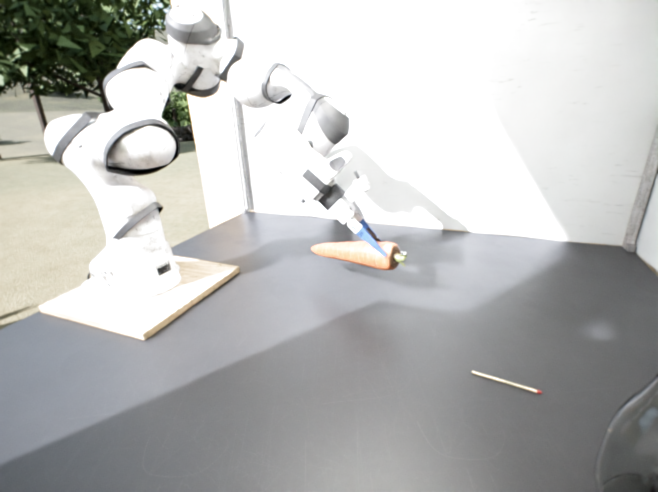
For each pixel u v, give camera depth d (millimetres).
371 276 900
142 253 782
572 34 911
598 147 969
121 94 728
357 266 956
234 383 573
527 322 701
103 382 585
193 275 898
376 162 1208
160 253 814
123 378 592
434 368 590
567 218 1055
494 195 1109
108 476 438
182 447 470
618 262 933
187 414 519
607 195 1002
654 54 869
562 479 418
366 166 1225
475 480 419
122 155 693
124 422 510
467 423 491
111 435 491
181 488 421
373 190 1247
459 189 1145
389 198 1241
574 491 406
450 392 542
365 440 471
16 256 3293
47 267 3046
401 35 1051
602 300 768
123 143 680
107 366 620
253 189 1439
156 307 762
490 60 991
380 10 1047
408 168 1179
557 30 920
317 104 731
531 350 625
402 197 1222
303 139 703
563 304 757
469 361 604
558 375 569
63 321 755
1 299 2563
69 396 560
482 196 1121
